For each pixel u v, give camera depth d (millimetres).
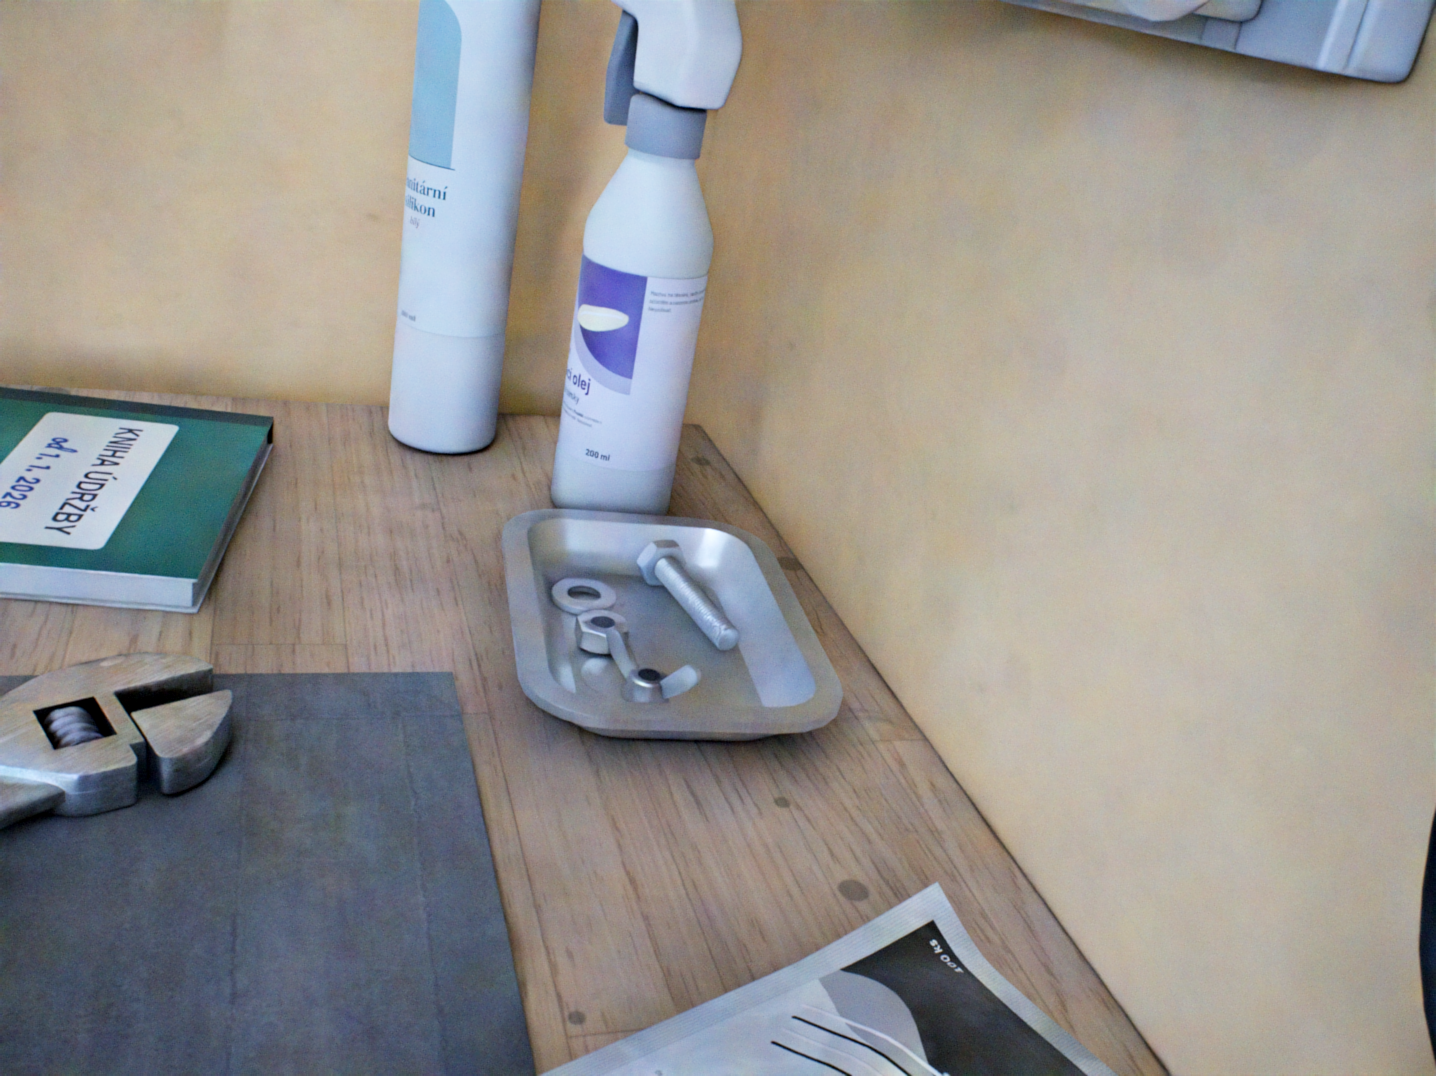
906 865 382
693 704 403
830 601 529
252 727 384
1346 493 279
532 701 425
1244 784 305
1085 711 365
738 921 348
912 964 332
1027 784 391
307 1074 278
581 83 655
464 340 571
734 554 519
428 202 546
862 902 364
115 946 301
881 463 490
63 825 333
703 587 513
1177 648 329
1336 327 283
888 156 491
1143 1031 337
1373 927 269
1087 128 372
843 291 526
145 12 587
